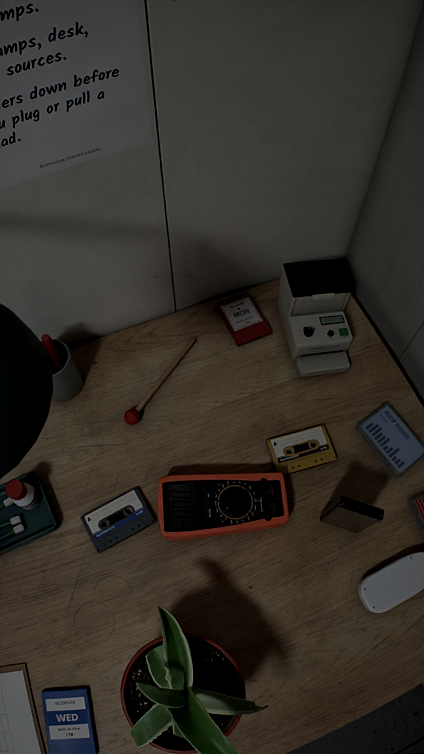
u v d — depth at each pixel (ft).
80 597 2.076
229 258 2.634
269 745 1.735
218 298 2.888
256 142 1.969
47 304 2.375
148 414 2.528
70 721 1.767
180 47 1.454
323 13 1.484
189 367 2.660
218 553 2.174
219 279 2.771
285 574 2.117
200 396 2.574
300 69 1.692
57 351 2.360
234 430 2.476
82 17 1.223
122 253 2.278
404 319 2.636
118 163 1.810
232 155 1.991
